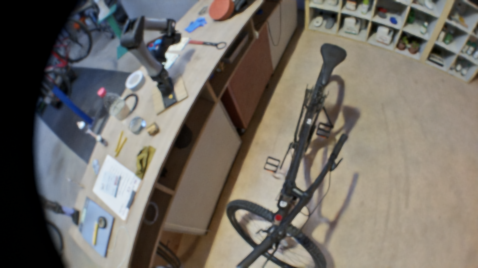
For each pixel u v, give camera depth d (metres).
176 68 1.075
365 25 2.465
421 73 2.248
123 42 0.627
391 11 2.151
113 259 0.688
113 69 2.600
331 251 1.600
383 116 2.037
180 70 1.066
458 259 1.432
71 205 1.769
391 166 1.842
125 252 0.706
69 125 2.263
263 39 1.639
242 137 2.014
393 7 2.221
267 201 1.783
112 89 2.416
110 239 0.725
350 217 1.698
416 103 2.085
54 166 2.000
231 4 1.139
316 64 2.314
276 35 1.967
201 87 1.012
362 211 1.710
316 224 1.693
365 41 2.400
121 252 0.705
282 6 1.846
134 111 0.984
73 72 2.586
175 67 1.079
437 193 1.711
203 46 1.127
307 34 2.521
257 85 1.837
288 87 2.205
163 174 1.021
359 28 2.504
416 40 2.487
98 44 3.045
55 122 2.340
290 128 2.027
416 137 1.936
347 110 2.076
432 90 2.149
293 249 1.623
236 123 1.824
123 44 0.634
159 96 0.988
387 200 1.730
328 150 1.929
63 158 2.042
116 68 2.597
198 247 1.642
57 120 2.351
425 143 1.907
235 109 1.599
